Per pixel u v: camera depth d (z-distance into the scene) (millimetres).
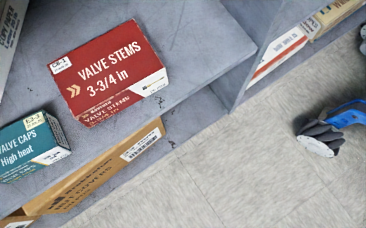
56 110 475
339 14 826
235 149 955
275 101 992
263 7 417
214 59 491
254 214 905
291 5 513
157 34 504
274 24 427
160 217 908
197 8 515
